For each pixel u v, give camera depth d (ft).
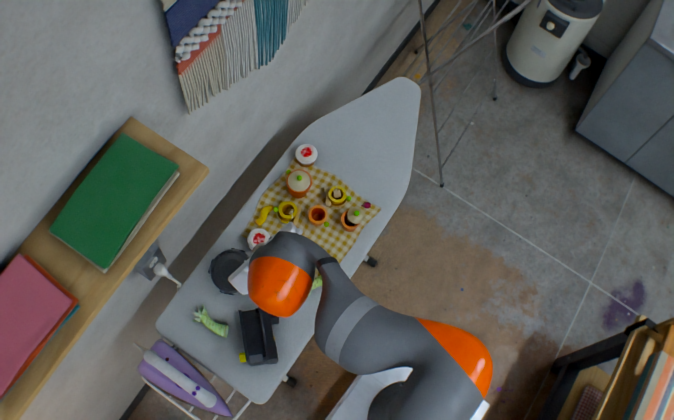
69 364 4.983
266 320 5.063
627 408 5.346
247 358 4.930
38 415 4.910
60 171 3.381
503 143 9.603
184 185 3.605
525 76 9.788
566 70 10.302
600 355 6.876
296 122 7.134
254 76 5.223
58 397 5.127
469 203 9.151
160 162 3.553
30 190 3.202
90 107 3.308
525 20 9.065
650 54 7.297
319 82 7.039
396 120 6.251
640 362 5.868
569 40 8.712
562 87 10.146
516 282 8.721
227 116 5.199
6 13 2.320
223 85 4.583
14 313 3.096
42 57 2.699
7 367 2.978
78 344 4.944
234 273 4.566
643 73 7.624
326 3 5.736
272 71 5.532
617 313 8.637
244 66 4.699
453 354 3.268
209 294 5.426
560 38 8.573
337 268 3.773
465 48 6.475
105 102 3.419
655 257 9.038
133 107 3.738
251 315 5.121
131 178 3.503
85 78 3.112
